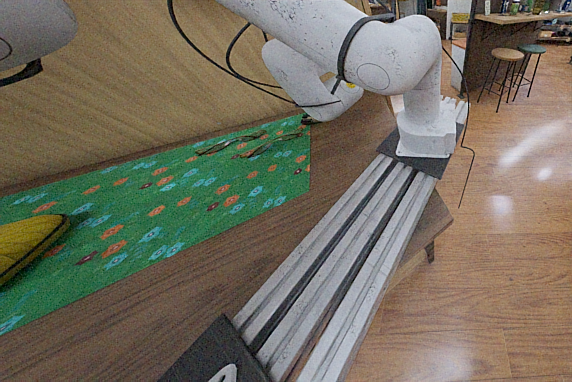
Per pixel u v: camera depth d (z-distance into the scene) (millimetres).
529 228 884
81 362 177
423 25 202
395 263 230
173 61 351
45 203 296
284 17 126
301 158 390
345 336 174
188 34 343
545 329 622
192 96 394
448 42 3802
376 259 224
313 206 308
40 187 317
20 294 212
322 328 196
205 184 333
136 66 329
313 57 150
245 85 437
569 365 563
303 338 173
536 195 1028
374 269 221
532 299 681
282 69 248
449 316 638
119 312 204
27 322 196
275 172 359
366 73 147
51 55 277
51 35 100
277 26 133
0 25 87
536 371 552
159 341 189
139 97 351
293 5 122
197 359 158
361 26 131
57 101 302
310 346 184
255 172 358
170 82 364
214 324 174
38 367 174
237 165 369
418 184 311
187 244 258
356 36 132
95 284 221
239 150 402
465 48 1619
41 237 240
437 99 303
